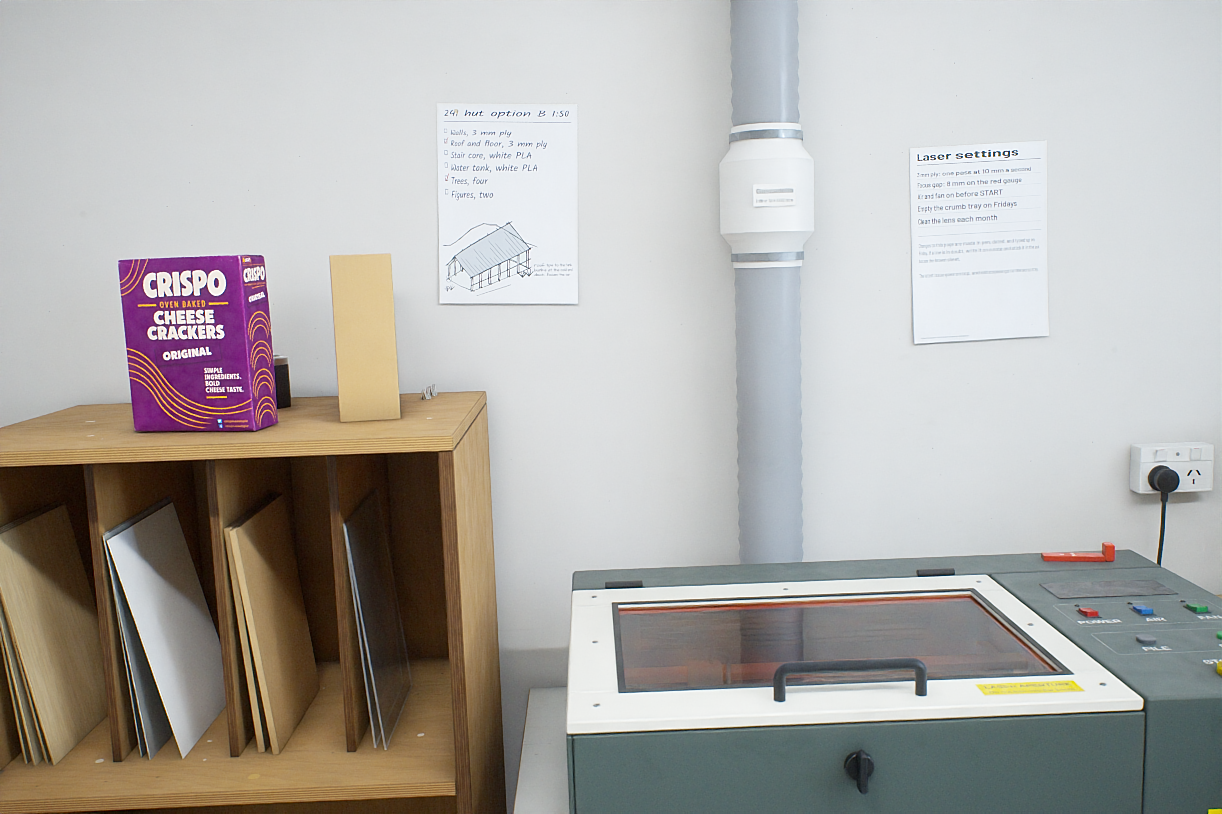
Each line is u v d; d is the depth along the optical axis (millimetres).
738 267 1547
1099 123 1627
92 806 1274
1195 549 1722
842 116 1615
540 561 1696
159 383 1303
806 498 1694
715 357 1659
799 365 1563
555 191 1617
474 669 1359
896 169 1628
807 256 1642
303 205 1612
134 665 1356
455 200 1615
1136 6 1605
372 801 1718
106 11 1567
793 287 1537
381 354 1353
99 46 1573
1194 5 1607
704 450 1679
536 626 1710
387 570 1615
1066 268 1656
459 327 1643
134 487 1426
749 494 1581
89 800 1273
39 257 1611
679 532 1695
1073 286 1660
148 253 1615
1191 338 1676
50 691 1382
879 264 1647
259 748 1374
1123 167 1637
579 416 1666
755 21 1479
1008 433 1688
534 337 1648
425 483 1650
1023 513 1706
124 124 1589
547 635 1712
